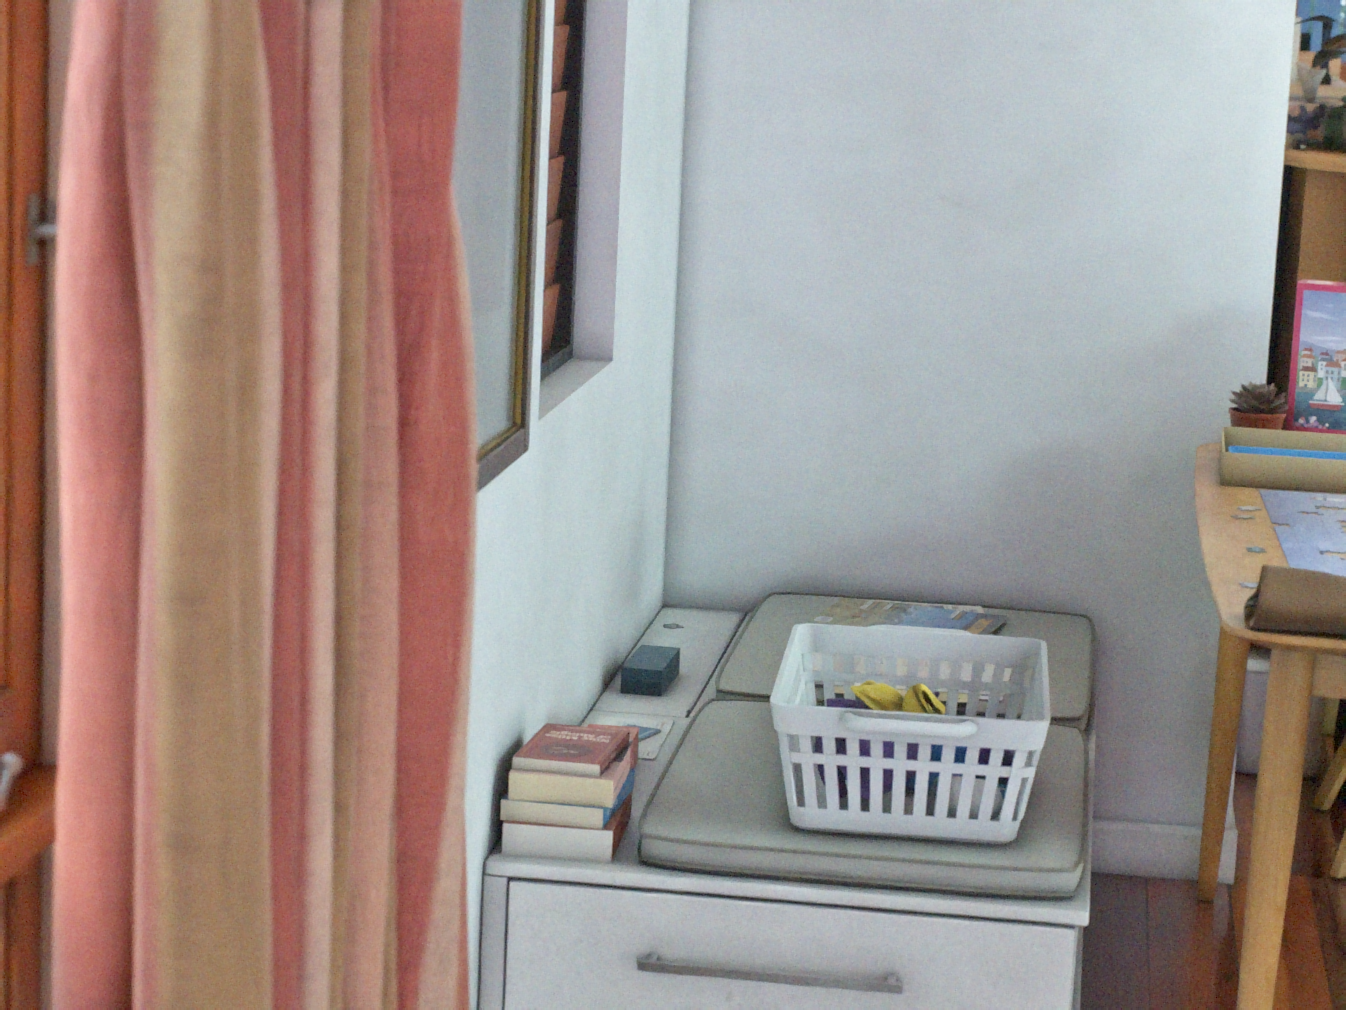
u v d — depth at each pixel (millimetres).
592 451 4460
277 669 2174
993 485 5211
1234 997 4686
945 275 5162
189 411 2016
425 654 2601
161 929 2073
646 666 4701
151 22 2010
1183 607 5202
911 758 3838
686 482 5282
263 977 2140
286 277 2135
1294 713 3775
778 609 5116
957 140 5122
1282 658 3771
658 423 5120
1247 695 5935
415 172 2505
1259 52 5032
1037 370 5168
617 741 3967
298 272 2148
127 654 2133
